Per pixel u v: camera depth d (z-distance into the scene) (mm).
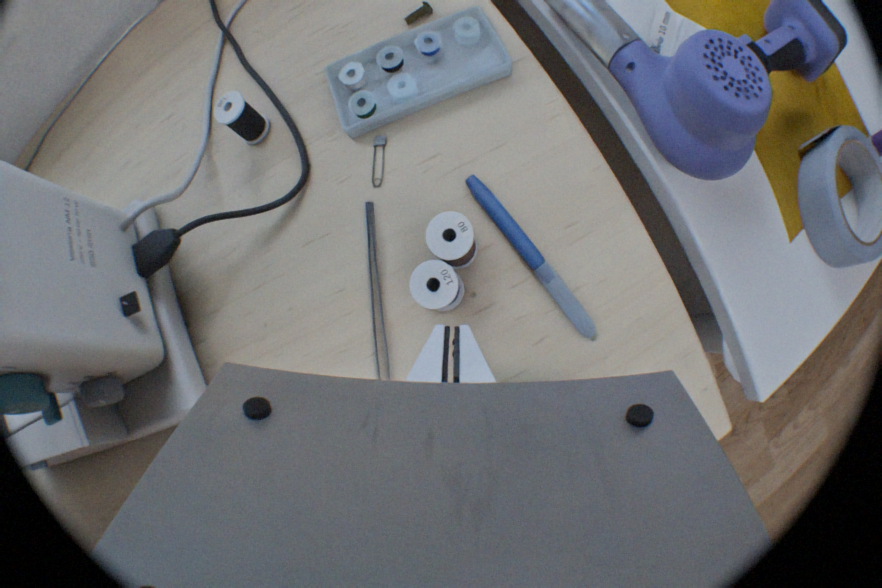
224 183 330
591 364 256
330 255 301
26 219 169
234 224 320
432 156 305
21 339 135
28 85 380
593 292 267
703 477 53
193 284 315
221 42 364
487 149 300
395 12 341
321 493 59
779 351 228
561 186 286
